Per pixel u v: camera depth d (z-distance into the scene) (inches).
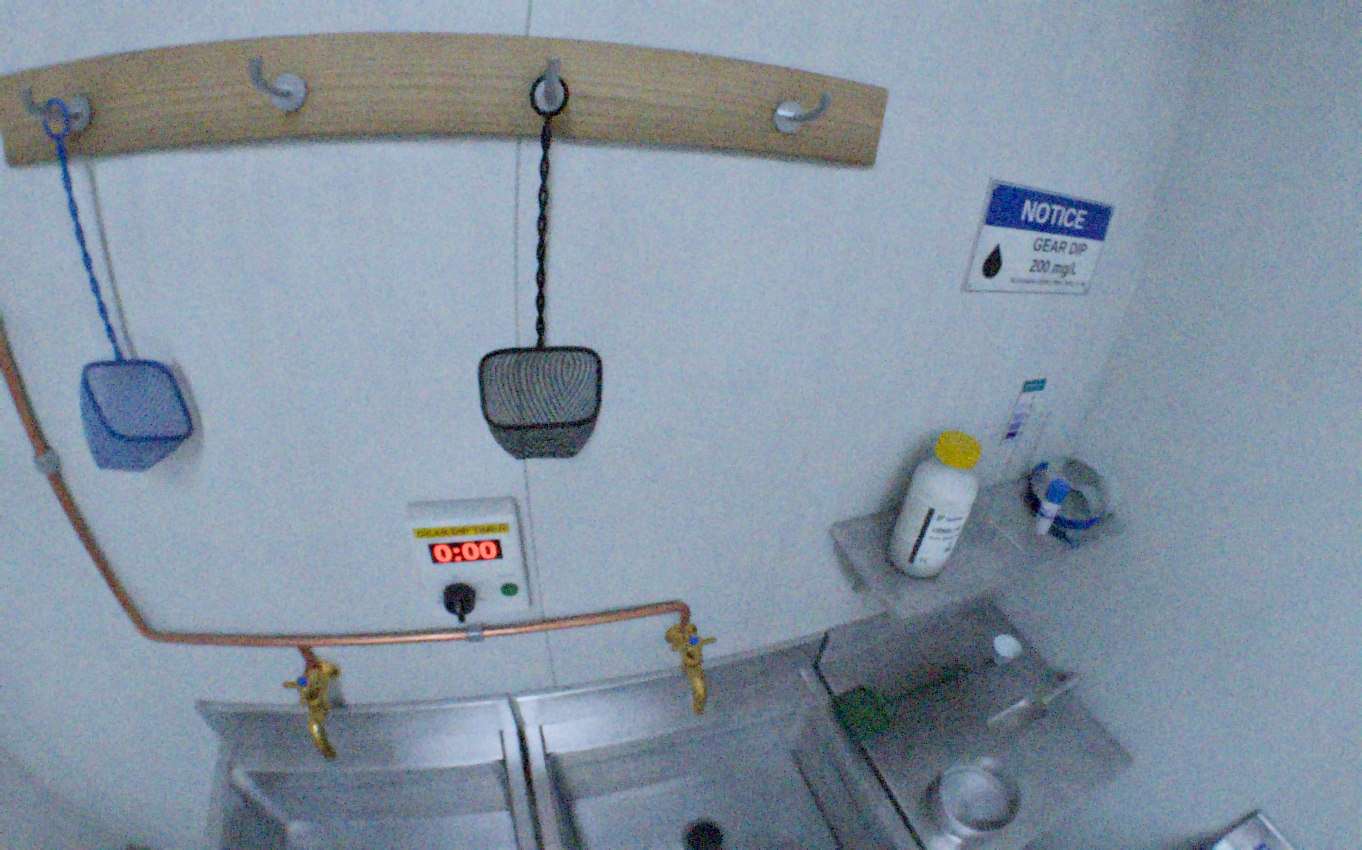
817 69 21.20
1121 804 32.87
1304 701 22.18
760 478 29.62
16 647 13.34
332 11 13.53
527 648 28.80
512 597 24.67
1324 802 18.72
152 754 20.38
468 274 19.37
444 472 22.25
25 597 13.38
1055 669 41.59
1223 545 29.46
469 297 19.74
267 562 20.06
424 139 16.72
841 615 39.41
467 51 15.51
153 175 12.53
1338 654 20.95
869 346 28.55
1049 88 26.00
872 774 32.15
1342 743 19.06
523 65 16.45
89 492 14.54
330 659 23.70
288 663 22.64
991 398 34.70
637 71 18.03
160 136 11.76
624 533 27.69
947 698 38.44
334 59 13.73
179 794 22.61
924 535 29.00
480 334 20.51
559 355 20.59
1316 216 23.96
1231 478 29.40
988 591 30.21
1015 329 32.74
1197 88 30.14
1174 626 32.05
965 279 29.02
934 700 38.22
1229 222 29.35
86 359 13.09
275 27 12.84
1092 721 36.28
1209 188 30.42
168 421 14.29
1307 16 22.14
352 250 17.13
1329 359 23.67
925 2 21.51
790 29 20.06
